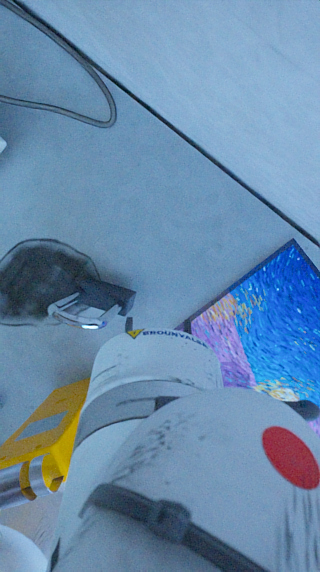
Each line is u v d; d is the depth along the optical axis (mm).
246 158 287
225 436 104
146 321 391
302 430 118
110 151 372
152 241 380
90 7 235
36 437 291
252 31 135
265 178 300
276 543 84
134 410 167
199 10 148
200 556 73
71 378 407
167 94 285
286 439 110
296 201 295
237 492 90
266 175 290
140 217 378
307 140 183
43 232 388
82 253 388
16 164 382
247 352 384
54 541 149
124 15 207
